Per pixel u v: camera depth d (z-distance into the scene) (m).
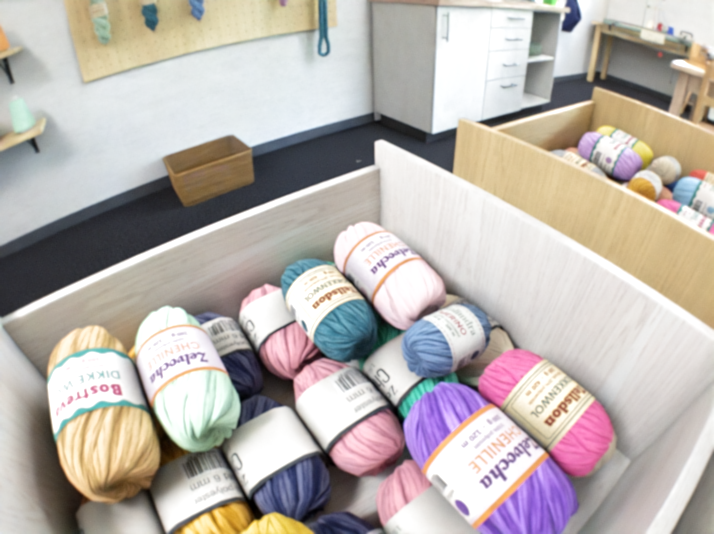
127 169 1.938
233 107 2.136
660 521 0.170
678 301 0.457
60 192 1.752
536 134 0.853
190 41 1.762
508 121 2.795
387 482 0.357
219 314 0.577
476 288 0.543
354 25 2.285
